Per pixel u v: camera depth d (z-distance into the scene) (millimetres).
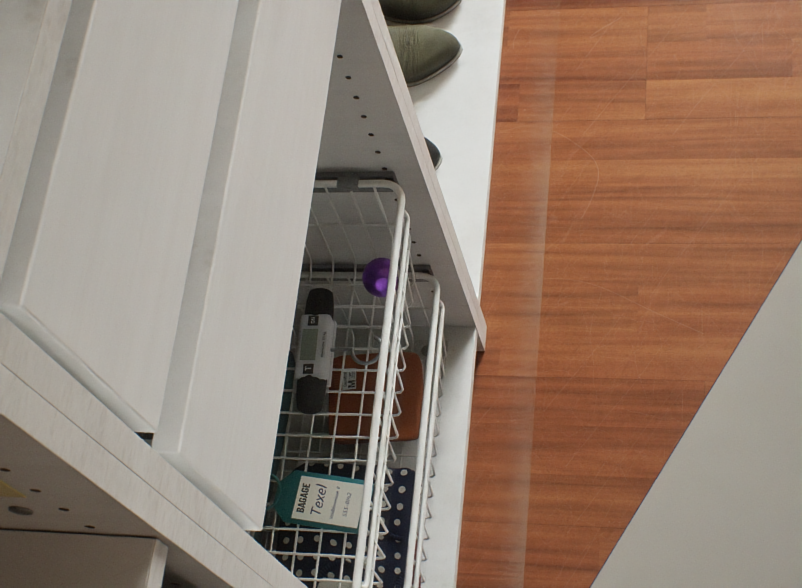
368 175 1319
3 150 530
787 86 1805
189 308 755
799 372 724
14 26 557
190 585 790
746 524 694
